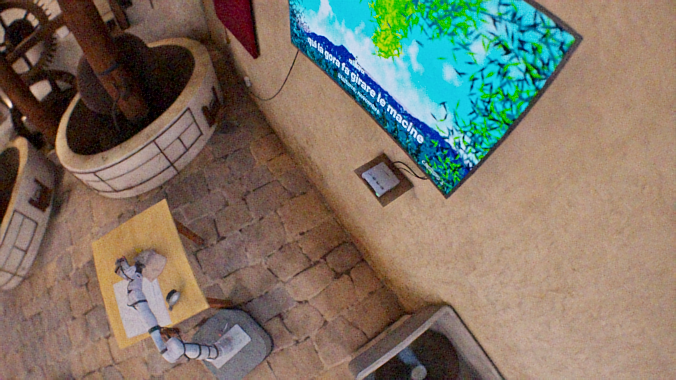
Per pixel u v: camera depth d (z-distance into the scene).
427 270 1.234
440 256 1.064
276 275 1.961
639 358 0.201
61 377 1.107
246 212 2.221
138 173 2.025
